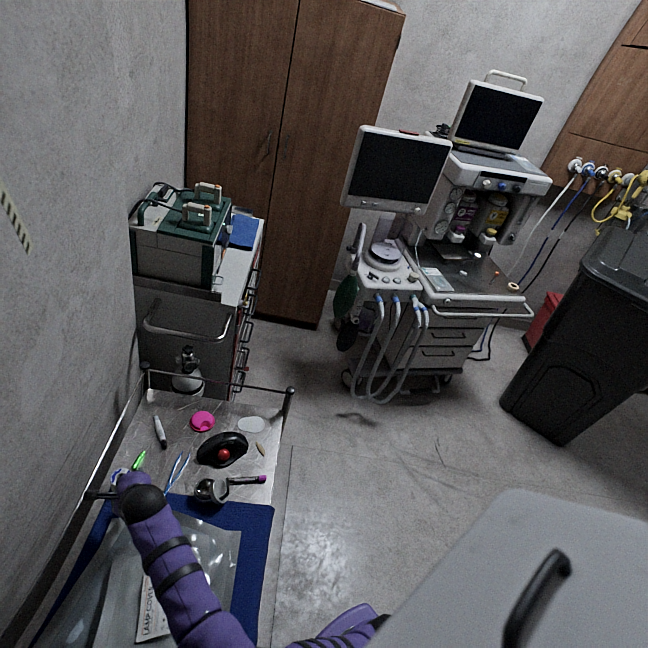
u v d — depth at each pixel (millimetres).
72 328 913
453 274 2236
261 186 2290
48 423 891
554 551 395
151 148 1723
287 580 1785
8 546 857
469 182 1980
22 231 680
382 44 1868
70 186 793
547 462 2598
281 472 2129
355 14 1802
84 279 923
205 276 1369
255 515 1110
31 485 877
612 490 2559
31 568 974
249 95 2010
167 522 737
